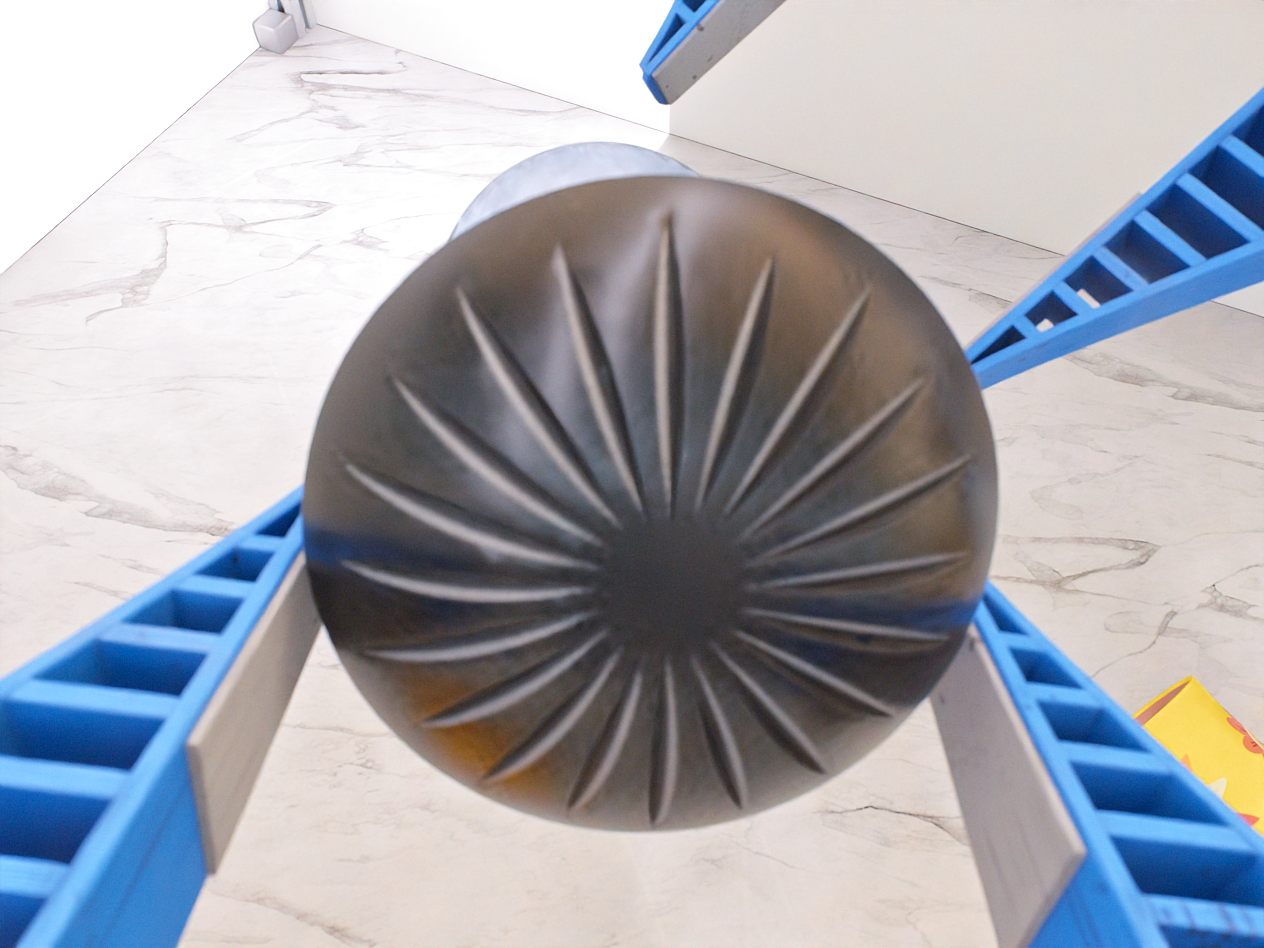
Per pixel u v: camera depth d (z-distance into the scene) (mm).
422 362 90
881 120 785
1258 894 84
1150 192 165
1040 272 800
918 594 97
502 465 89
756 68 798
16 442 693
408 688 99
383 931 522
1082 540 660
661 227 89
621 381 86
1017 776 94
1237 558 654
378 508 92
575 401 86
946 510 96
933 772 572
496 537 90
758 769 101
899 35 723
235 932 520
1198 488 685
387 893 532
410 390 91
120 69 815
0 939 68
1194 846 84
